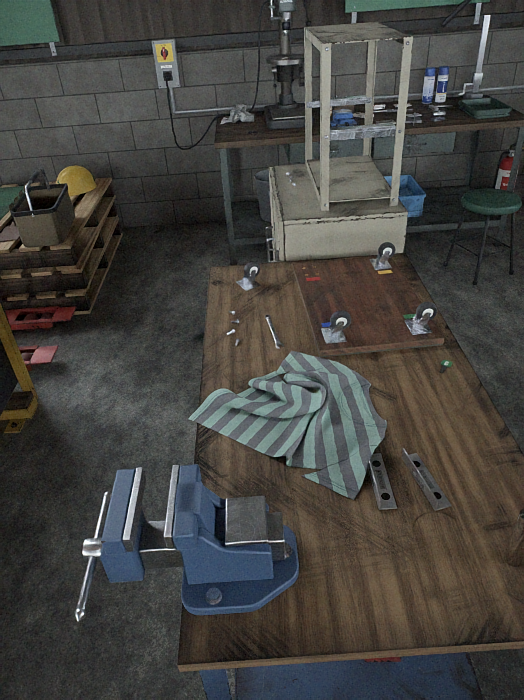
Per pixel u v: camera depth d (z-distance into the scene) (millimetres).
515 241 3633
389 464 1031
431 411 1142
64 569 1834
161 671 1549
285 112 3367
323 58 1470
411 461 1000
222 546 790
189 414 2430
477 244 3631
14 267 3014
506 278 3240
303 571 862
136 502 783
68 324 3119
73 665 1577
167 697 1493
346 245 1743
